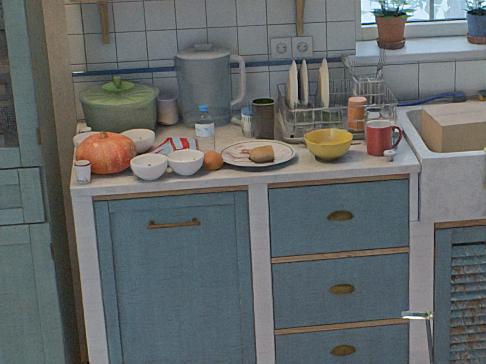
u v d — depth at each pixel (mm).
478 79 4514
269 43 4324
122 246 3887
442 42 4549
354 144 4084
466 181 3983
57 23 4169
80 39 4198
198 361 4083
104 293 3926
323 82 4191
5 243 3816
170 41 4257
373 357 4192
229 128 4241
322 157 3925
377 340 4171
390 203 3996
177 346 4049
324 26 4338
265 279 4012
